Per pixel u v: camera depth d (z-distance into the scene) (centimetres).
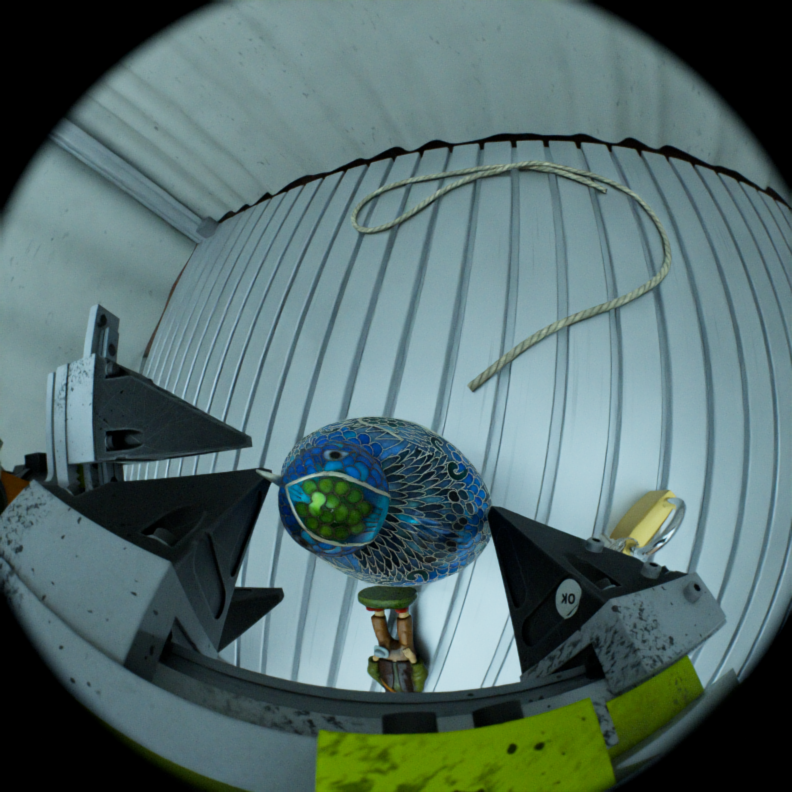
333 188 42.1
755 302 15.2
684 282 19.0
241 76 23.0
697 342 17.7
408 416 26.5
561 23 10.8
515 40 15.8
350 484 7.4
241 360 38.4
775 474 11.6
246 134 36.3
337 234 38.7
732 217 16.4
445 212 31.3
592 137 29.1
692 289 19.5
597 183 24.8
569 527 19.2
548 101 23.7
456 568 10.6
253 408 34.4
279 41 17.7
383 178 38.2
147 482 5.8
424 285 29.5
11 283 19.9
